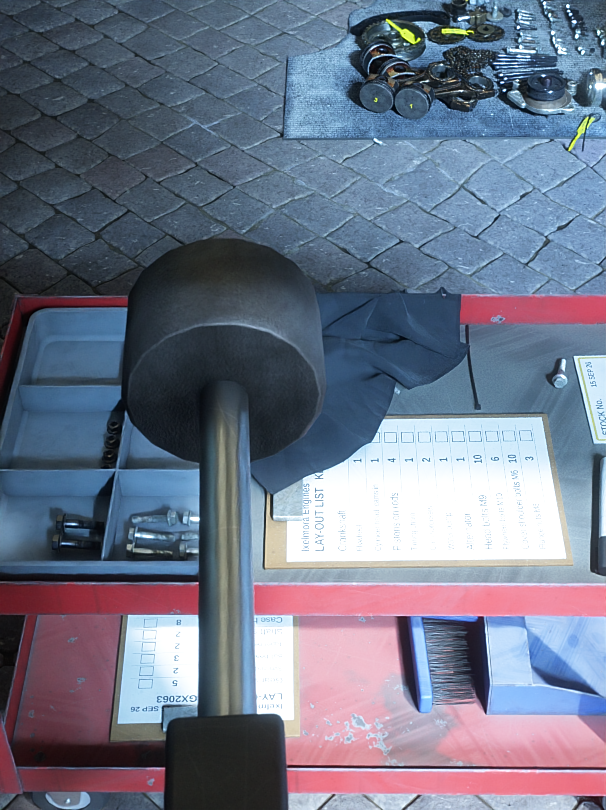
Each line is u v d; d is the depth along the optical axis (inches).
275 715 18.80
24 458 62.28
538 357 66.68
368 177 110.07
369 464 61.44
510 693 65.95
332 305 67.44
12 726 66.75
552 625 70.74
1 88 121.15
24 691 68.78
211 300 23.59
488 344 67.45
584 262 101.46
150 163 112.13
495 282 99.97
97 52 125.33
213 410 23.64
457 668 67.82
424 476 60.83
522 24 126.81
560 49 122.33
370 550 57.82
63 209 107.77
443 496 59.94
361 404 64.39
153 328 23.69
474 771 62.89
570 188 108.26
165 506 59.97
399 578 56.98
